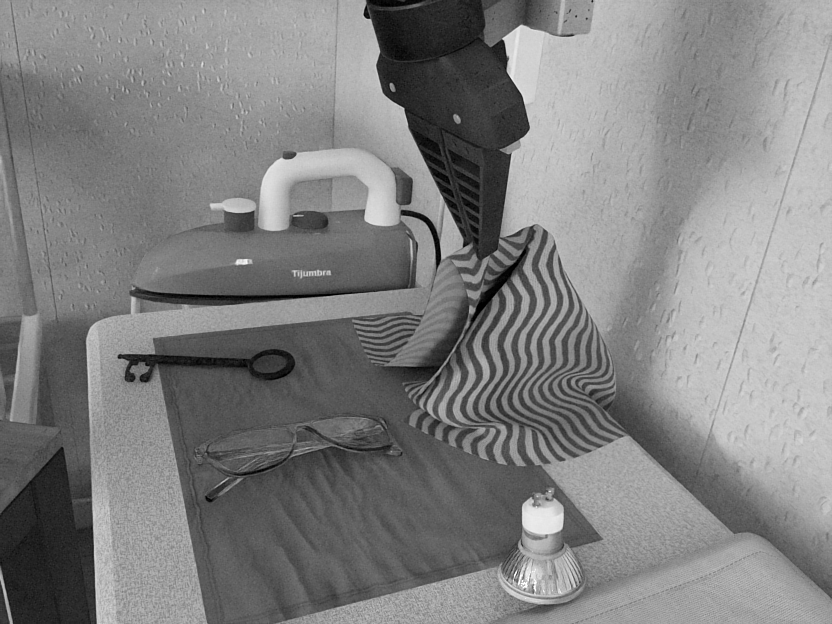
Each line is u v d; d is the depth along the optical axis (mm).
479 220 481
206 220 1452
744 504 578
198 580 408
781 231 521
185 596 398
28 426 529
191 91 1339
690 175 596
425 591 415
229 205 732
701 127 580
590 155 714
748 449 569
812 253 500
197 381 583
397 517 465
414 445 533
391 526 458
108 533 434
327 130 1466
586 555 451
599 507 492
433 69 409
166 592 399
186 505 459
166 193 1401
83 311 1439
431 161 496
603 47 680
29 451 505
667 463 656
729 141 556
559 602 398
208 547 429
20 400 1088
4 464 491
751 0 525
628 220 672
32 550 534
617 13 658
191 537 435
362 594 408
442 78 407
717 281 581
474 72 398
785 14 501
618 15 657
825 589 517
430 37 394
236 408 555
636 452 551
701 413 611
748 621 413
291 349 641
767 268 535
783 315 527
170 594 398
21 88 1236
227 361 601
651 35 621
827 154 482
